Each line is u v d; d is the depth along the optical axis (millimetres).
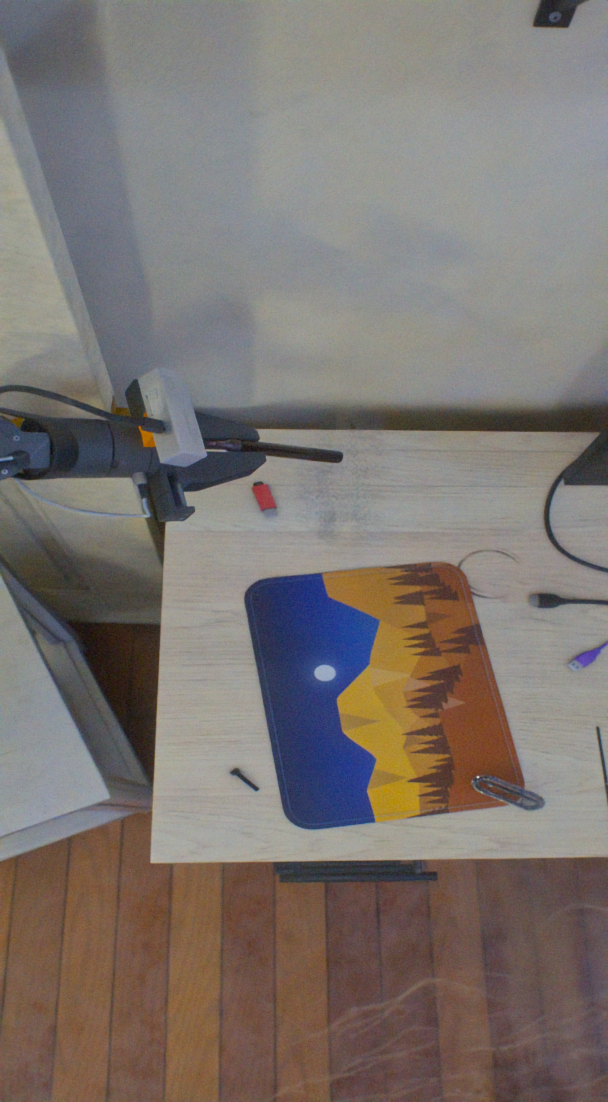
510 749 996
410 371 1139
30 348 730
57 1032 1510
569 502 1121
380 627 1044
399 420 1280
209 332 1041
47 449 681
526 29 642
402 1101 1494
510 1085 1511
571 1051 1534
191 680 1013
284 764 979
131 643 1774
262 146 752
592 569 1088
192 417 692
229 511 1095
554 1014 1555
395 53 662
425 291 964
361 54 662
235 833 952
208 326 1029
